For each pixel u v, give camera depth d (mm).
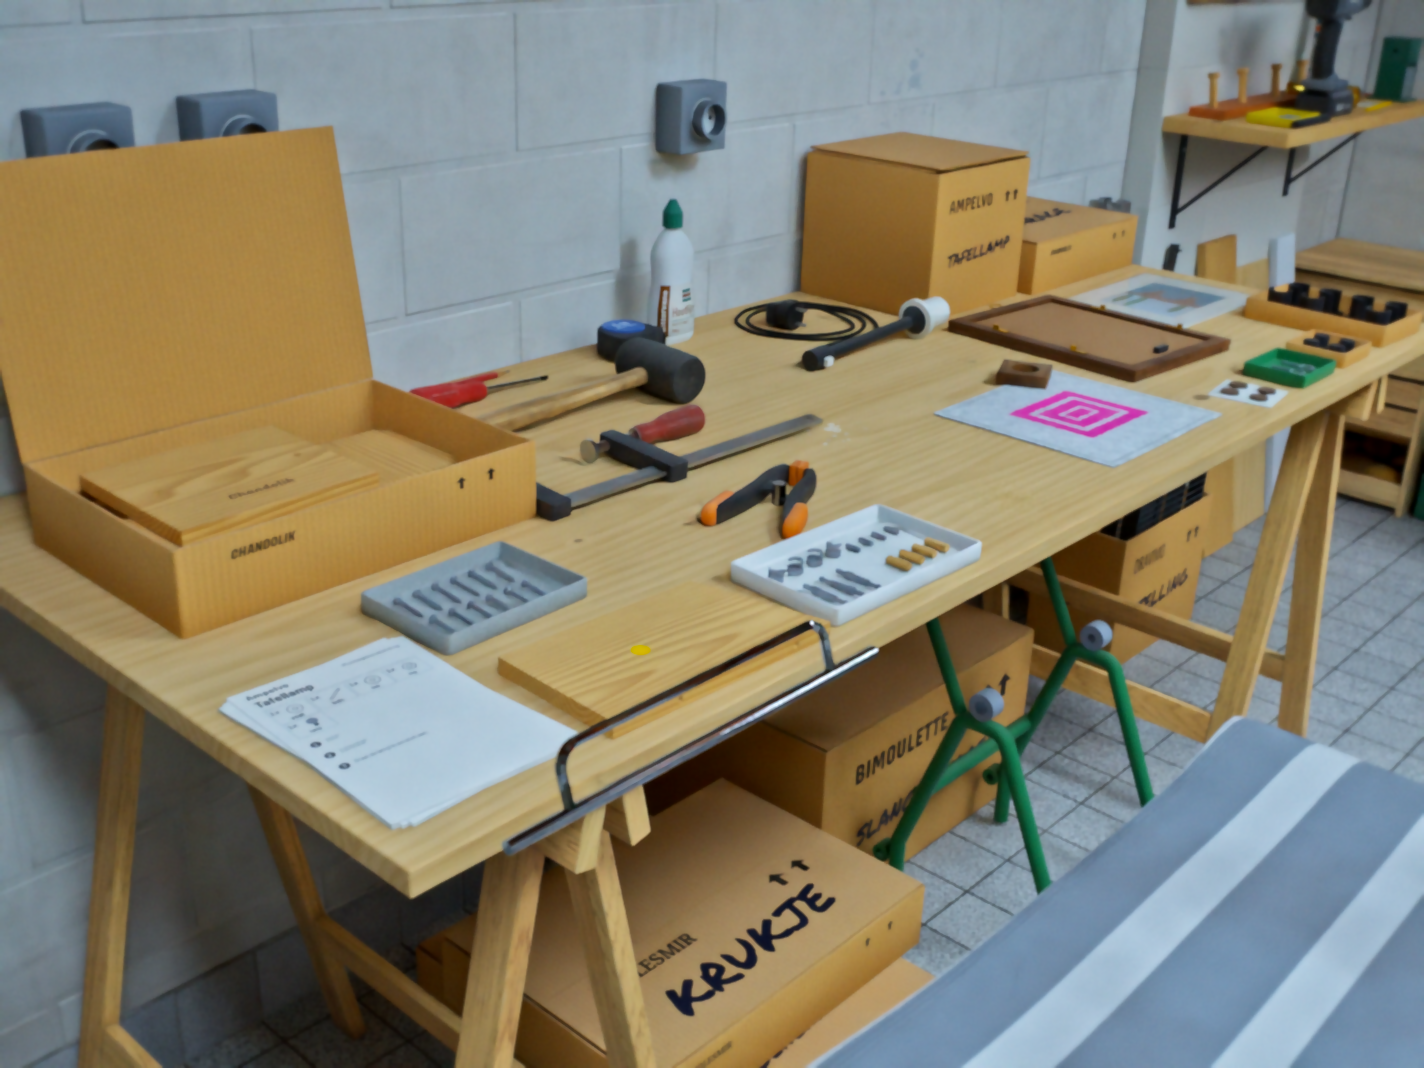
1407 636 2913
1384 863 678
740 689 1126
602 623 1185
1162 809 715
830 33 2115
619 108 1865
